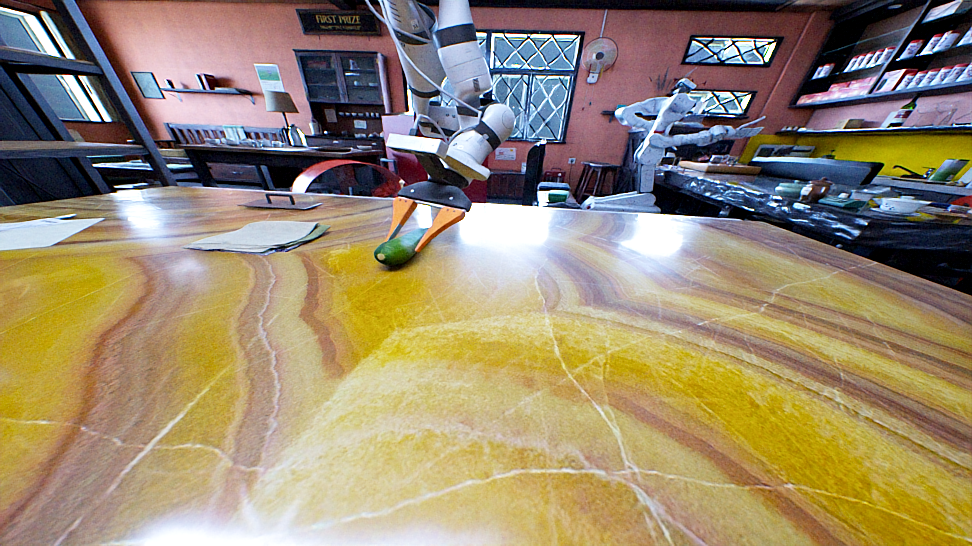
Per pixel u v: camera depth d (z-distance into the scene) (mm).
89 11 3724
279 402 238
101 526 161
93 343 292
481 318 362
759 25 3189
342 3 3255
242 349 293
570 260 553
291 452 202
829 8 2984
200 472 188
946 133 2346
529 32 3398
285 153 2255
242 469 190
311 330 326
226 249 514
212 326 325
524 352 308
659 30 3292
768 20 3160
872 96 2616
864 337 361
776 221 1905
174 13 3647
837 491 194
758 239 742
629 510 179
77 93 3918
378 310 368
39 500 170
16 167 1129
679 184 2091
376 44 3622
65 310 340
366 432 218
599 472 199
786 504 186
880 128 2554
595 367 292
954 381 296
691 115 2942
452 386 262
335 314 356
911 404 266
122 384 248
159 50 3893
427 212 850
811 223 1077
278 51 3766
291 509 172
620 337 339
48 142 1095
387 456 202
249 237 560
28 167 1156
